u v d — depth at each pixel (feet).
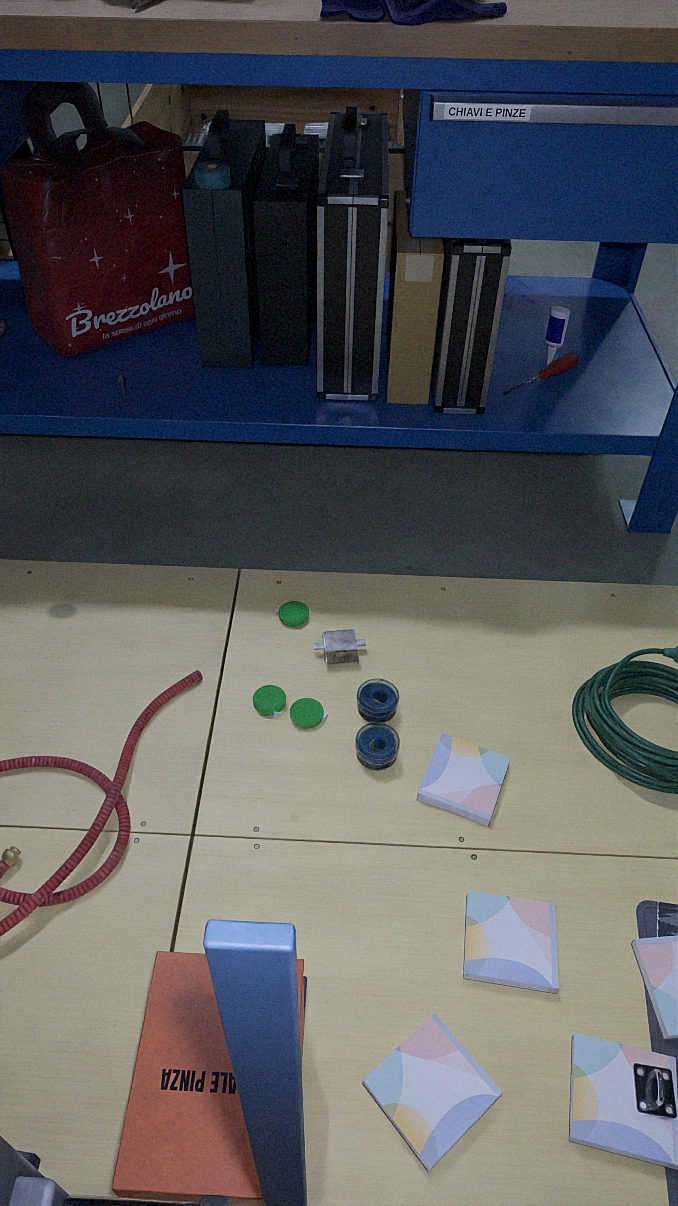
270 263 5.230
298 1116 1.350
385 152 5.059
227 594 4.599
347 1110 2.836
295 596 4.591
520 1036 3.006
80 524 5.669
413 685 4.152
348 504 5.845
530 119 3.823
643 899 3.374
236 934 0.894
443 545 5.544
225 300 5.348
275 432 5.287
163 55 3.817
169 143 5.381
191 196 4.903
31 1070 2.916
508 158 4.046
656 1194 2.676
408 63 3.792
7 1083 2.887
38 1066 2.925
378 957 3.202
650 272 8.583
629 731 3.754
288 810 3.650
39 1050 2.962
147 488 5.957
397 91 9.566
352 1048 2.974
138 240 5.551
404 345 5.128
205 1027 2.597
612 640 4.377
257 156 5.512
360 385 5.346
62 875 3.323
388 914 3.322
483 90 3.854
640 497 5.451
